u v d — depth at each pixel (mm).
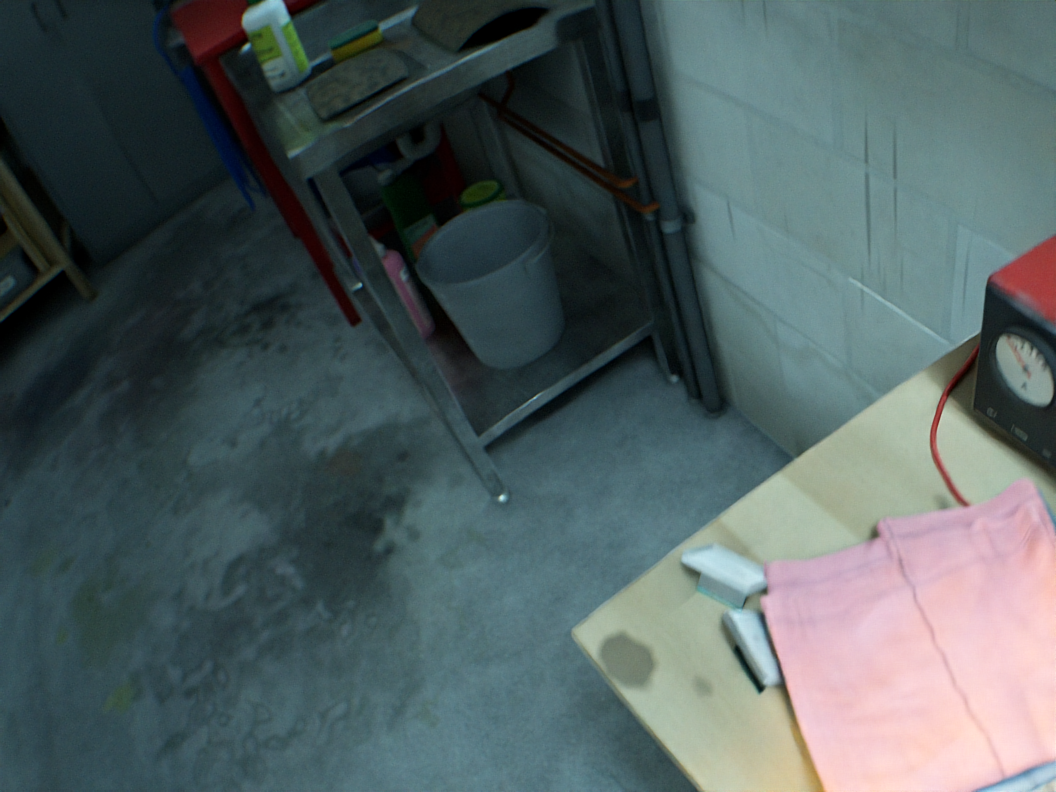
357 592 1576
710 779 483
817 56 891
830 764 457
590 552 1630
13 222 1811
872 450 609
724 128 1136
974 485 594
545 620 1550
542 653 1514
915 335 1137
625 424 1802
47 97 1748
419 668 1491
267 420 1838
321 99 959
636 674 517
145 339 2059
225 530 1658
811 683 481
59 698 1411
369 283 1145
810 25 861
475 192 1829
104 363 2015
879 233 1045
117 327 2110
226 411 1863
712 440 1777
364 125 959
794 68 935
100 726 1384
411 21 1131
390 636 1525
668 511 1681
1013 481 596
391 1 1383
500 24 1091
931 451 607
